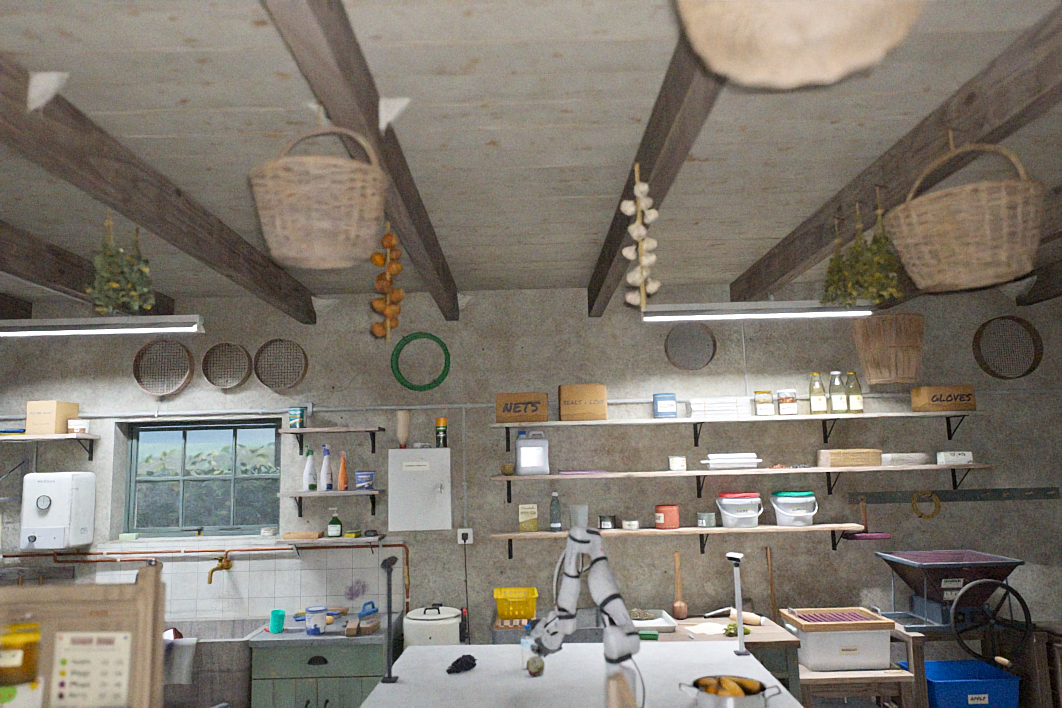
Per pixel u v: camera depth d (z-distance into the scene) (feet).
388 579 10.059
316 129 6.174
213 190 9.220
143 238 11.058
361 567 14.292
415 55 6.273
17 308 14.588
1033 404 14.721
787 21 2.877
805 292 15.038
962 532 14.386
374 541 13.712
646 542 14.371
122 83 6.603
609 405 14.734
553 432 14.664
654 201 8.262
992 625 12.316
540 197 9.770
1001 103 6.467
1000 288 15.032
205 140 7.800
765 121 7.697
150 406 14.749
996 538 14.369
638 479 14.536
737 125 7.773
